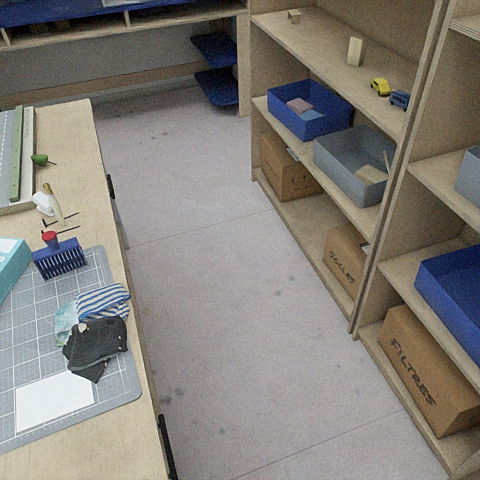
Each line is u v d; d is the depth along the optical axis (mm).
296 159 2134
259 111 2255
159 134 3019
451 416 1262
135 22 2553
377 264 1405
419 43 1416
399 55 1516
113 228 1118
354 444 1463
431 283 1223
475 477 1289
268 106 2049
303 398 1586
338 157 1760
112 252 1053
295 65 2147
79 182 1272
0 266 942
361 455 1436
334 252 1811
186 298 1945
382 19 1560
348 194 1565
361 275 1651
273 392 1607
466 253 1306
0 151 1358
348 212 1511
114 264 1023
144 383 798
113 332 852
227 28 3222
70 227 1126
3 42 2374
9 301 948
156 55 3288
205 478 1400
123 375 809
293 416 1539
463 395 1250
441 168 1096
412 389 1454
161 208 2420
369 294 1528
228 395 1604
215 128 3055
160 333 1813
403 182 1165
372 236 1419
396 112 1216
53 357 842
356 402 1569
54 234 923
